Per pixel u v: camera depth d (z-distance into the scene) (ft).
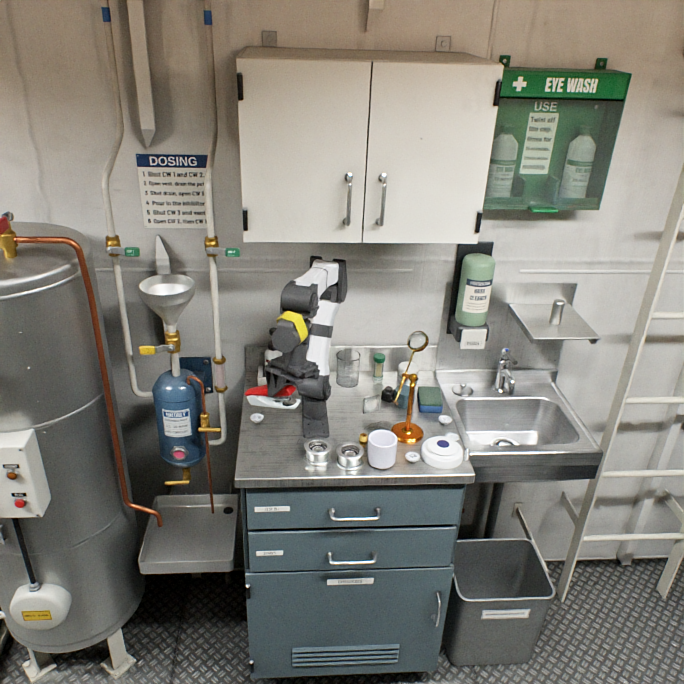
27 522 5.248
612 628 7.315
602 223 5.928
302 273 5.982
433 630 6.136
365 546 5.518
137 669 6.698
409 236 4.770
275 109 4.268
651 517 7.877
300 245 5.845
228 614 7.327
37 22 4.835
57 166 5.363
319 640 6.100
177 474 7.068
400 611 5.968
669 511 7.846
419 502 5.305
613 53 5.205
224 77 5.107
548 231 5.933
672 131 5.549
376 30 5.010
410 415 5.468
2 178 5.383
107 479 5.588
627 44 5.178
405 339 6.405
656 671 6.856
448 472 5.147
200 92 5.151
